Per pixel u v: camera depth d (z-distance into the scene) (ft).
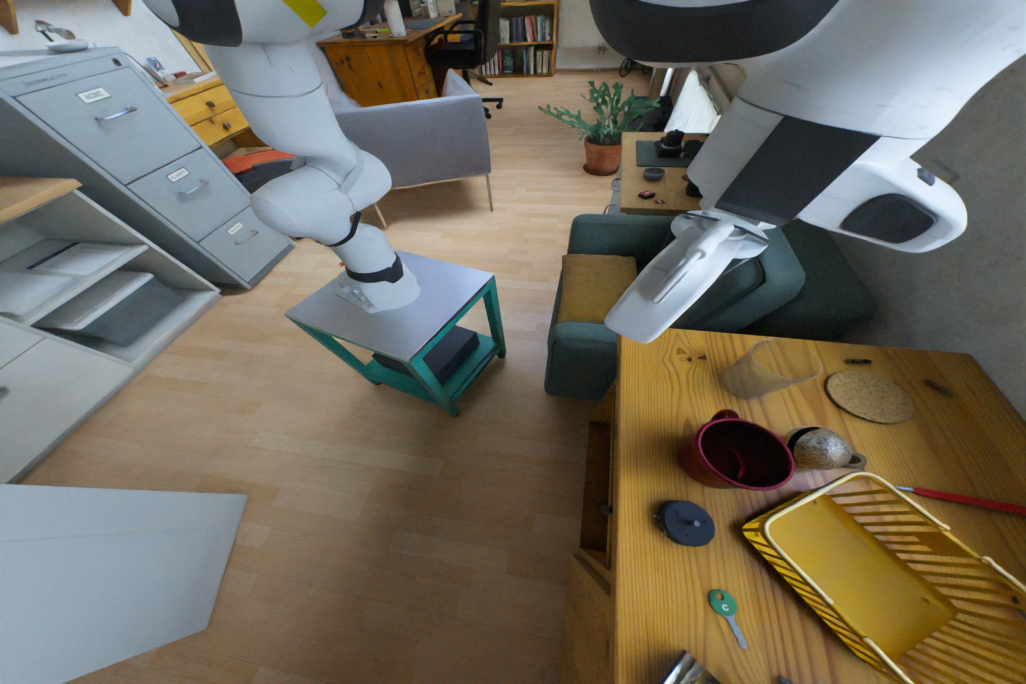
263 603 2.900
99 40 4.895
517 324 4.871
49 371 3.661
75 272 4.034
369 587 2.935
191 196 4.565
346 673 2.590
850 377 1.522
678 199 3.621
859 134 0.446
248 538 3.234
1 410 3.383
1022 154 1.533
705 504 1.233
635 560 1.133
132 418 4.173
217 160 4.815
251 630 2.786
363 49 8.438
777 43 0.428
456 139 5.418
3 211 3.146
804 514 1.187
